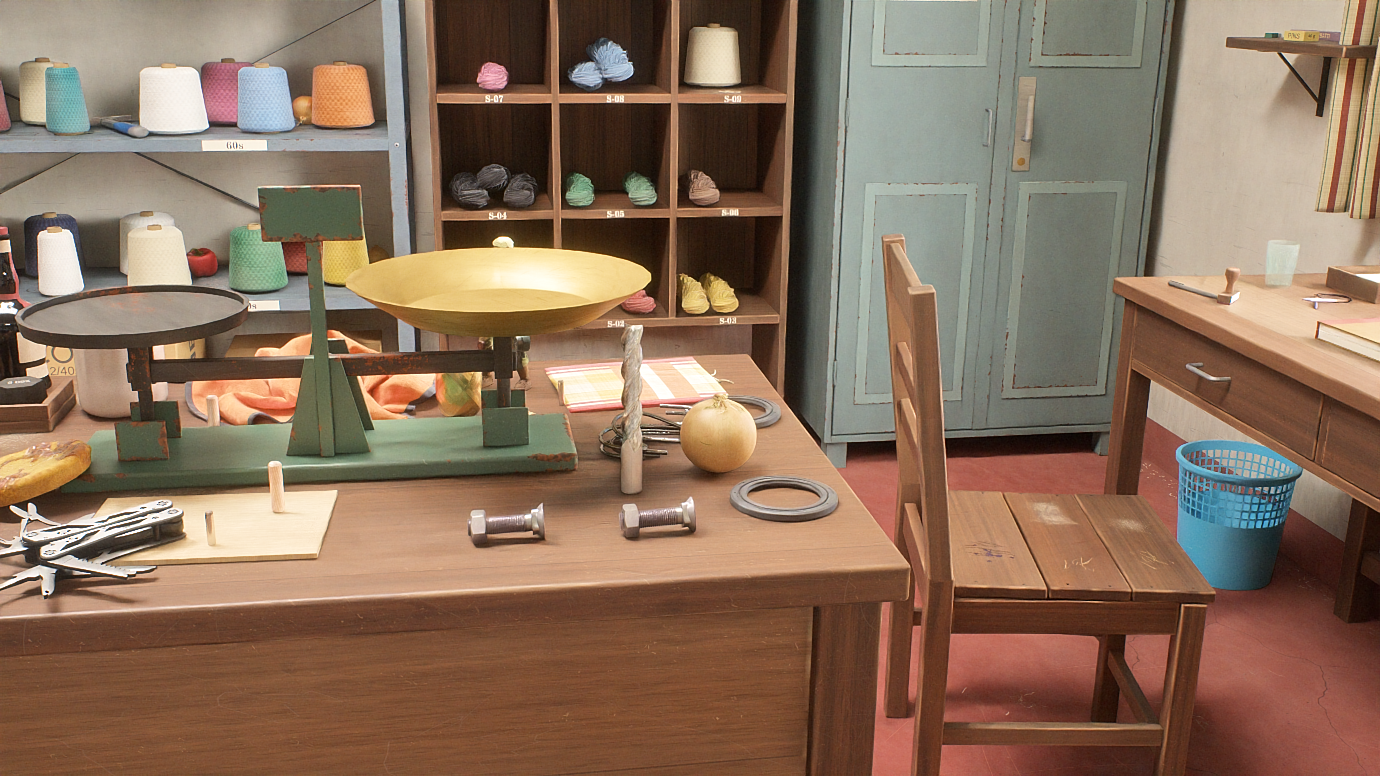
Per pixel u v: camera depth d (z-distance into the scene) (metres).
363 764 0.987
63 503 1.072
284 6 3.631
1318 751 2.410
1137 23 3.531
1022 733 2.066
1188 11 3.585
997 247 3.648
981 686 2.616
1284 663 2.722
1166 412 3.772
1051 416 3.830
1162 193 3.751
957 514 2.269
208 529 0.981
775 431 1.269
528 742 1.005
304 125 3.579
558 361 1.490
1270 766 2.361
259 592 0.923
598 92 3.522
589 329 4.034
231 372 1.137
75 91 3.263
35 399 1.260
